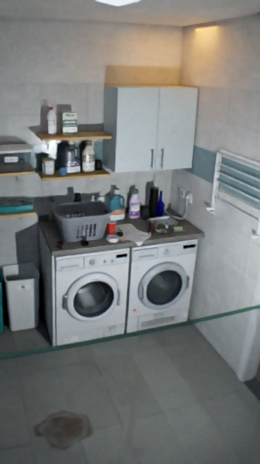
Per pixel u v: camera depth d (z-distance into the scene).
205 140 2.978
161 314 3.207
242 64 2.475
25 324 3.232
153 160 3.076
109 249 2.923
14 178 3.145
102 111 3.183
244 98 2.486
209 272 3.030
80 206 3.110
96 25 2.971
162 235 3.030
